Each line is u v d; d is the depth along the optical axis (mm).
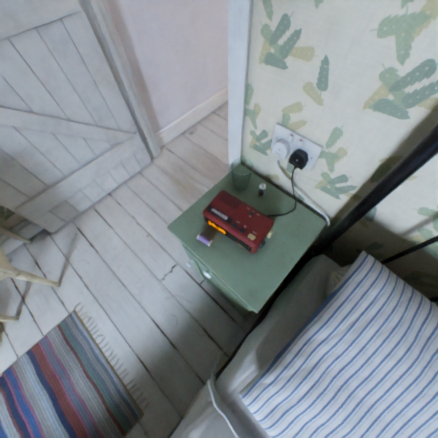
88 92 1078
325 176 596
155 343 1095
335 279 578
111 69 1115
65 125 1076
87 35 945
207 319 1143
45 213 1288
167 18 1242
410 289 418
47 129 1029
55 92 980
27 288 1246
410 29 310
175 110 1684
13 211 1150
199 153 1733
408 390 356
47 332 1132
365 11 329
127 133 1359
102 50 1038
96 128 1198
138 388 1006
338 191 599
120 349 1086
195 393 994
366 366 380
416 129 383
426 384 351
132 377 1029
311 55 421
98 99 1131
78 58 969
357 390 378
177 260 1305
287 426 409
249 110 629
